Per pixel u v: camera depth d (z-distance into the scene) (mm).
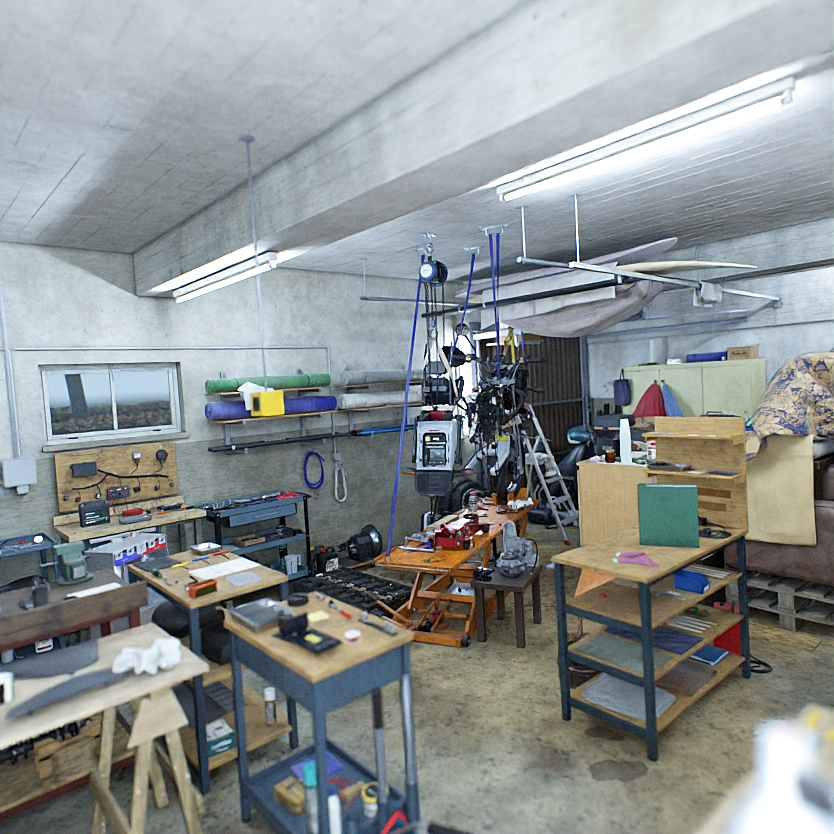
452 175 2398
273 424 5611
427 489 4642
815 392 3930
